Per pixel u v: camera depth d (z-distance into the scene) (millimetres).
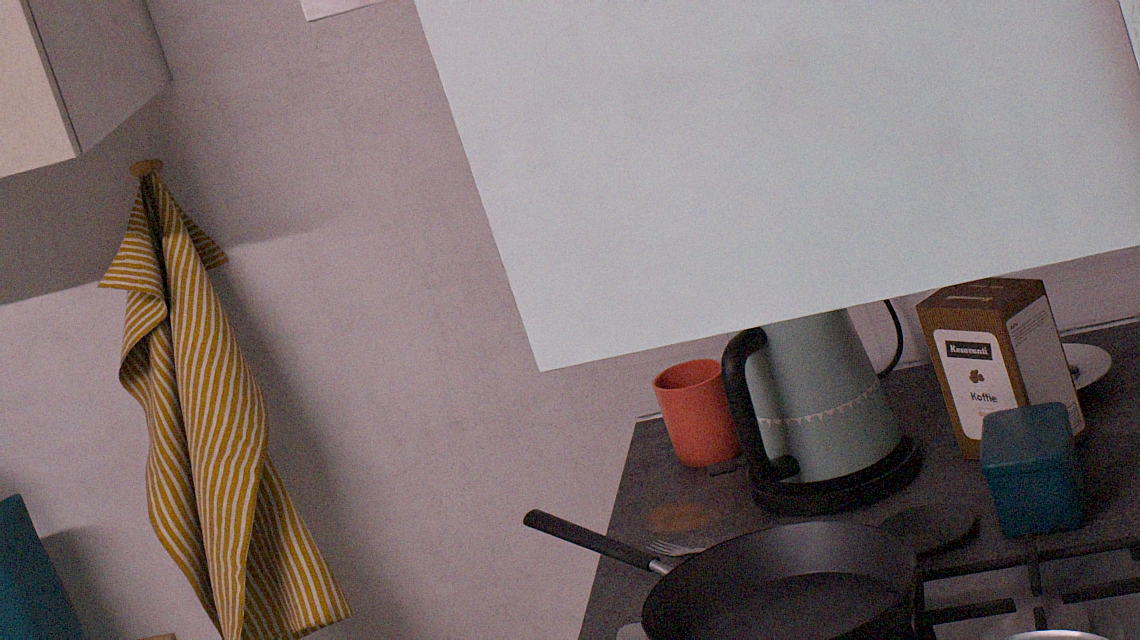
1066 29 1094
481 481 2694
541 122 1189
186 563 2626
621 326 1201
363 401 2719
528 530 2690
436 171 2621
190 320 2620
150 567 2868
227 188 2711
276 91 2662
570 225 1197
